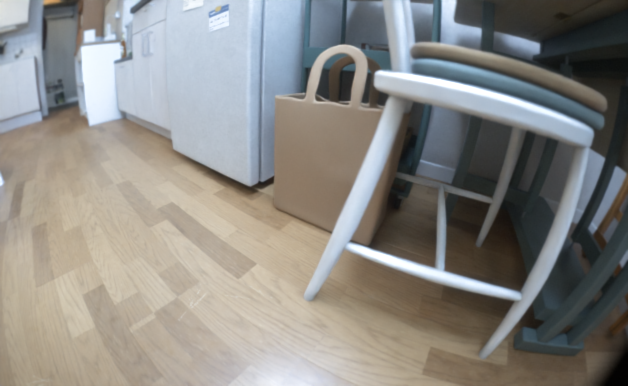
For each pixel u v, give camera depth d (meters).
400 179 0.657
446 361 0.251
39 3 1.576
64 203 0.617
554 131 0.142
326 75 1.011
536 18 0.328
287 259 0.540
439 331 0.318
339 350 0.316
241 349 0.314
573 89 0.127
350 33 1.020
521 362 0.173
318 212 0.641
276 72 0.732
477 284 0.245
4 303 0.189
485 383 0.174
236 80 0.672
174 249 0.533
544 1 0.230
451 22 0.729
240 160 0.766
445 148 0.913
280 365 0.289
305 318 0.385
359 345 0.322
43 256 0.378
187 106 0.877
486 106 0.182
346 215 0.341
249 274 0.488
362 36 0.991
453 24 0.727
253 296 0.431
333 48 0.556
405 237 0.610
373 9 0.912
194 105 0.844
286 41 0.727
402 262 0.313
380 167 0.307
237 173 0.797
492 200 0.472
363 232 0.569
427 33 0.811
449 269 0.473
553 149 0.371
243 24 0.594
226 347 0.314
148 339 0.293
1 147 1.049
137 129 1.525
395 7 0.229
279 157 0.666
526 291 0.191
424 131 0.611
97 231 0.534
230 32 0.631
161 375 0.234
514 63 0.174
